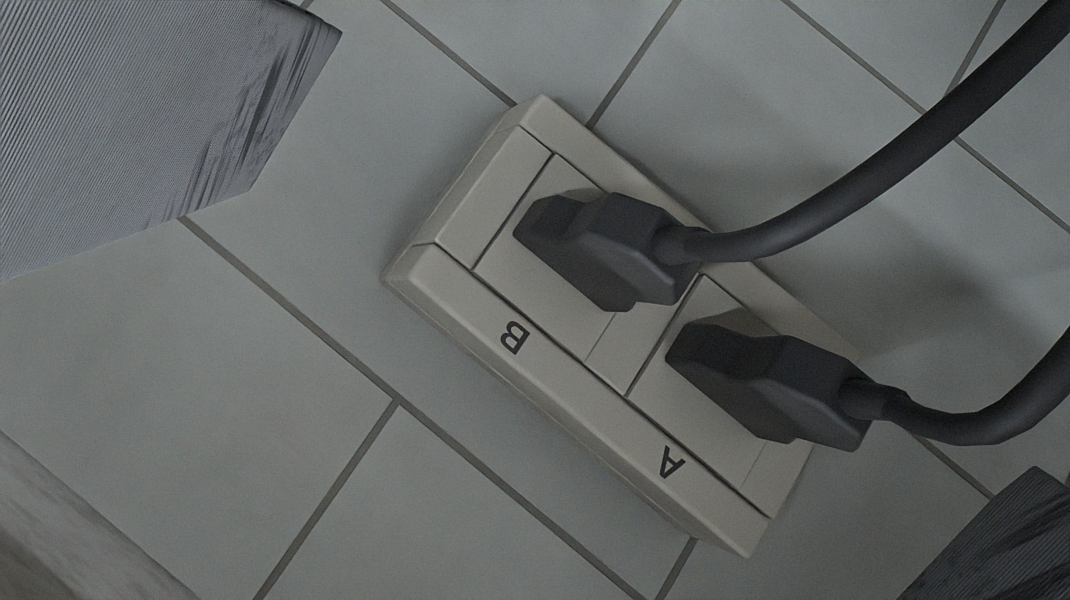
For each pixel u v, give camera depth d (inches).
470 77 11.26
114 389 9.87
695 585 10.33
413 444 10.21
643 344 9.66
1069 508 2.38
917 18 12.41
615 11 11.75
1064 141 12.33
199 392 9.99
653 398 9.51
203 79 2.54
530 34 11.50
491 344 9.43
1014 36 6.39
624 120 11.44
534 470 10.34
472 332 9.46
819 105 11.89
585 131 10.09
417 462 10.17
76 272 10.07
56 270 10.04
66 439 9.69
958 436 6.74
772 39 12.00
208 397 9.99
